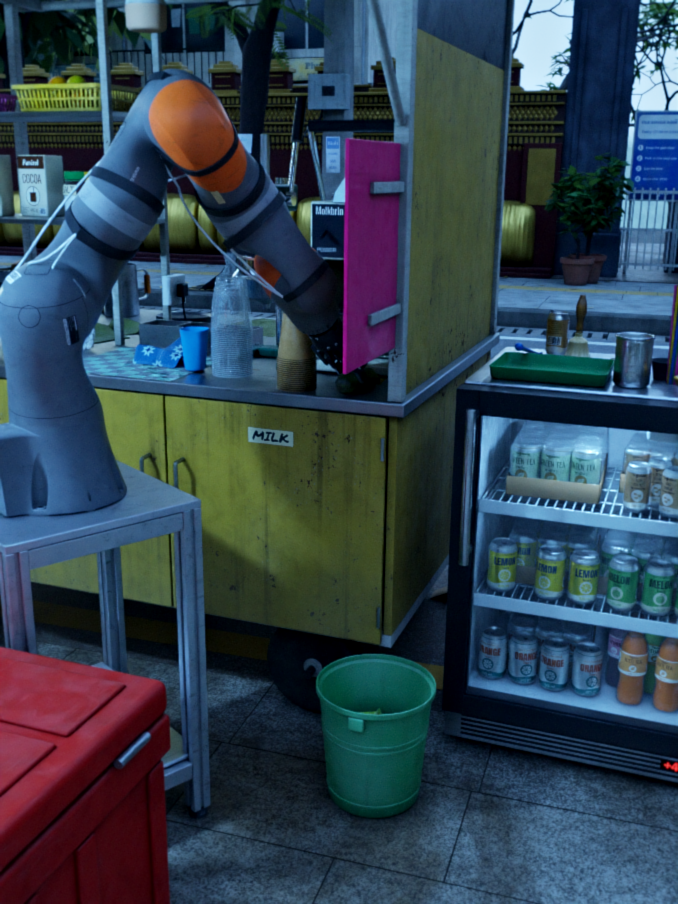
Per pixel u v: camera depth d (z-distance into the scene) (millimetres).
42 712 1429
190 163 1616
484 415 2018
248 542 2256
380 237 1833
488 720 2238
